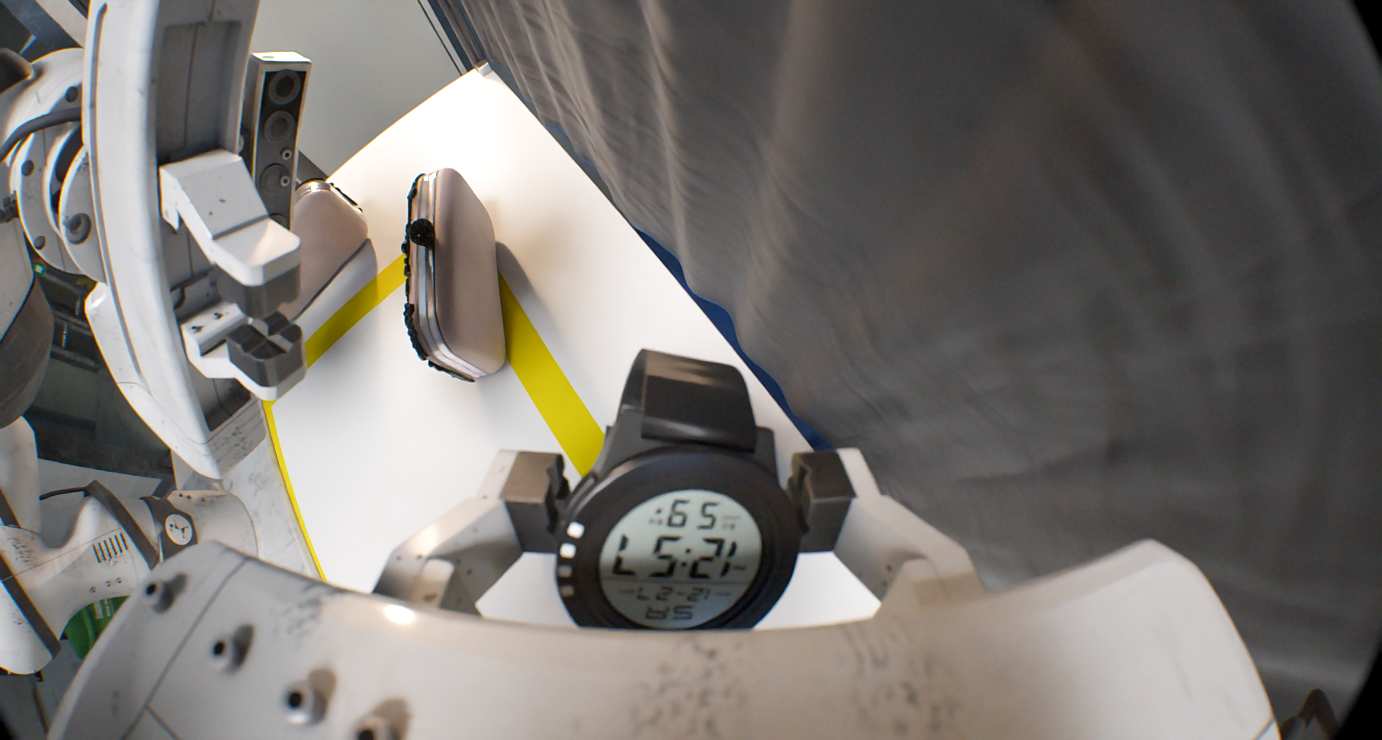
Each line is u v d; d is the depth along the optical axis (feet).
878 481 1.024
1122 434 0.286
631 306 1.389
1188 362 0.190
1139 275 0.198
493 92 1.751
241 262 0.212
